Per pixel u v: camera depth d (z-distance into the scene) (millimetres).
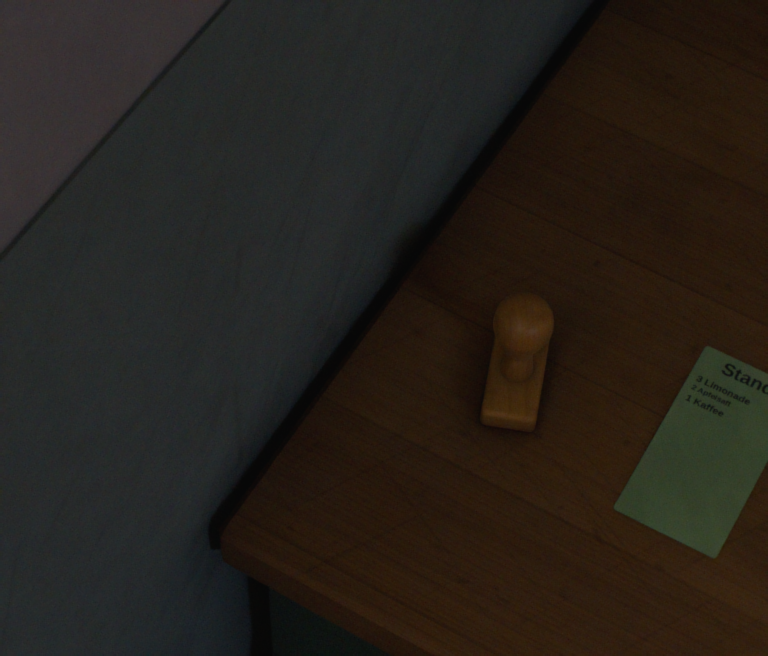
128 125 708
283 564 983
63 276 717
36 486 782
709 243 1106
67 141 675
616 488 1013
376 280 1077
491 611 971
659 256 1100
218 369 913
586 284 1087
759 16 1209
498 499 1007
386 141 983
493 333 1066
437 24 971
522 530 997
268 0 770
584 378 1051
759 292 1088
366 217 1010
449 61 1016
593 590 979
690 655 960
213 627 1098
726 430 1034
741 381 1052
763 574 987
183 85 735
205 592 1054
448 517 1000
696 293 1086
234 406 958
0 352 698
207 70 749
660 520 1002
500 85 1122
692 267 1096
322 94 872
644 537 997
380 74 929
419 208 1088
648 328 1071
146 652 1009
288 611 1089
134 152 723
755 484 1017
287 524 995
